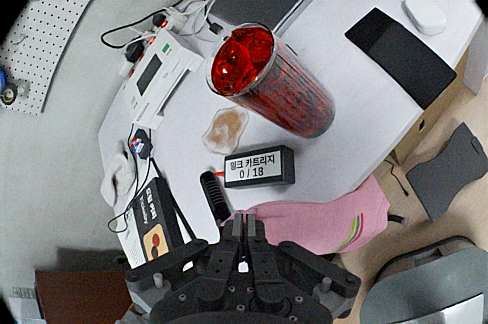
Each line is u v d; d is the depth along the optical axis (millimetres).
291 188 324
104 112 745
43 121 603
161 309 98
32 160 654
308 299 109
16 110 486
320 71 320
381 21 262
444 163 685
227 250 148
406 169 867
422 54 228
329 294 119
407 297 549
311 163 313
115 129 677
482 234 620
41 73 483
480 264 426
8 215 685
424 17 211
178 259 135
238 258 161
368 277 889
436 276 510
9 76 402
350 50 296
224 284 108
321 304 106
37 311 688
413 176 753
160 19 528
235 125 393
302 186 315
